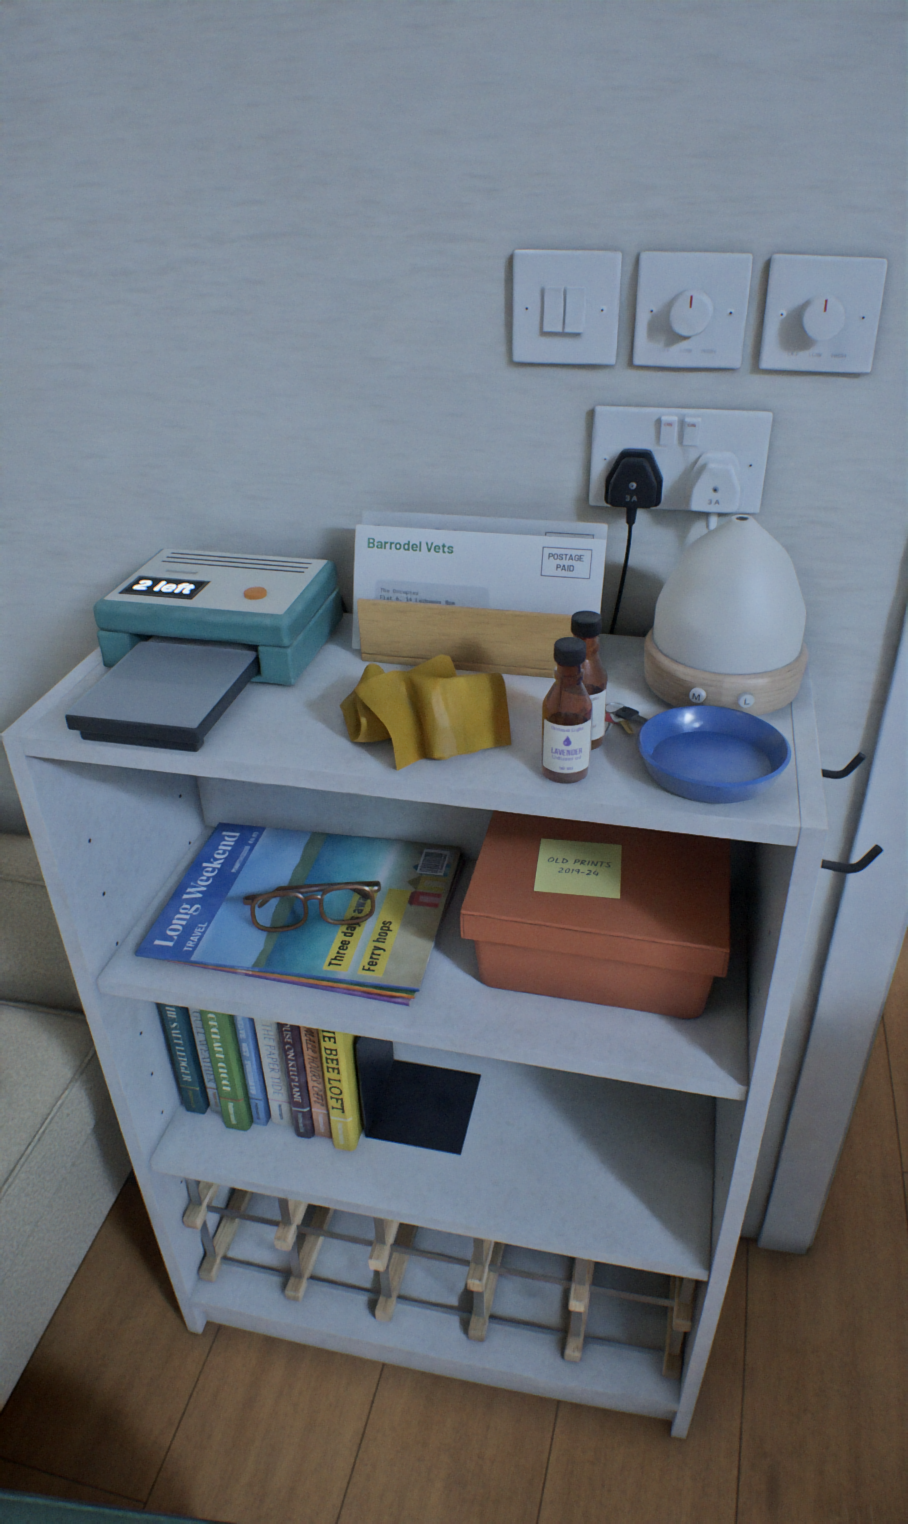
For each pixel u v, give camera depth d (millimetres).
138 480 1019
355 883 1032
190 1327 1324
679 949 868
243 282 893
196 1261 1295
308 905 1047
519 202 811
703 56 728
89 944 973
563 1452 1195
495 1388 1265
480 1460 1190
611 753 794
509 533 906
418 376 901
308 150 824
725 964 865
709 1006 941
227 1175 1120
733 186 770
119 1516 851
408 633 905
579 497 925
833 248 777
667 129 760
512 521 902
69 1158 1161
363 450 949
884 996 1147
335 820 1142
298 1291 1270
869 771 997
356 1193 1098
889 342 802
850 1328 1308
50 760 881
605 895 914
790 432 856
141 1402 1251
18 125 860
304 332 904
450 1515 1137
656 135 764
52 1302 1202
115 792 990
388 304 875
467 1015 938
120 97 832
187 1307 1294
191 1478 1173
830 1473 1154
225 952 993
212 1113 1188
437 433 924
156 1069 1136
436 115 790
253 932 1016
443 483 947
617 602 947
